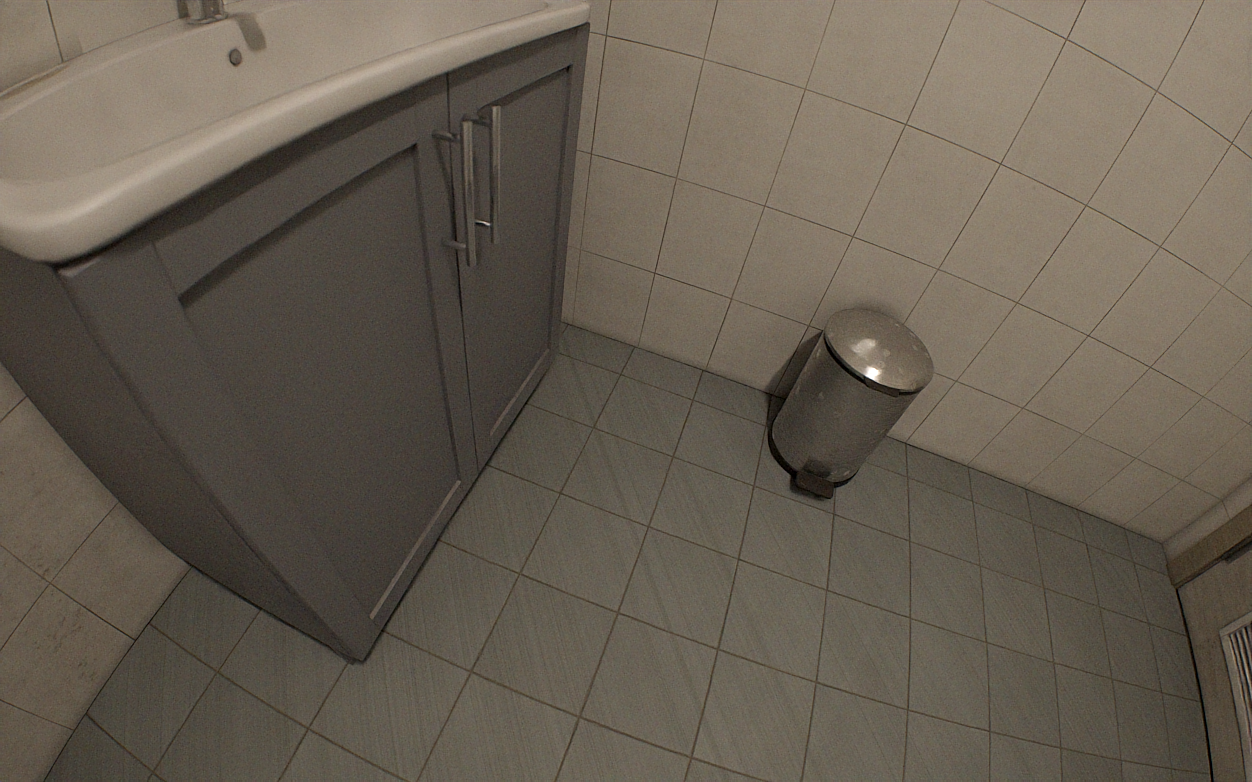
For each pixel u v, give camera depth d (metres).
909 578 1.111
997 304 1.038
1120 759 0.857
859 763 0.838
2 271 0.249
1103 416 1.111
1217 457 1.039
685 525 1.118
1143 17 0.577
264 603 0.708
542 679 0.868
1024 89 0.747
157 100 0.443
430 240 0.564
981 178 0.881
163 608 0.803
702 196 1.105
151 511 0.580
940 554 1.165
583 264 1.329
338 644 0.694
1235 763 0.760
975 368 1.163
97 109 0.381
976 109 0.803
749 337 1.324
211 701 0.728
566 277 1.375
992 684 0.961
